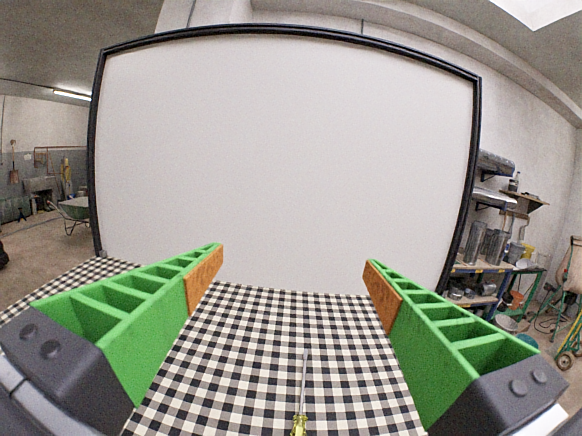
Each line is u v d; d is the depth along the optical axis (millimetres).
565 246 1629
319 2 1220
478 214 1735
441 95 631
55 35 1045
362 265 792
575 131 1366
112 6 1036
